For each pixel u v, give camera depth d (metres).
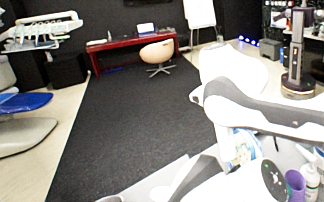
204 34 5.161
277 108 0.254
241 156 0.802
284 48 3.275
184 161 0.779
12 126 1.998
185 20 4.731
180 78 3.348
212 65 0.390
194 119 2.229
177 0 4.496
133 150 1.825
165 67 3.740
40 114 2.494
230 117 0.282
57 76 3.113
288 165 0.754
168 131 2.055
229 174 0.406
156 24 4.319
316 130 0.238
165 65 4.013
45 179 1.575
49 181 1.555
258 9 5.893
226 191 0.277
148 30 4.159
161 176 0.719
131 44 3.712
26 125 2.048
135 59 4.205
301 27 2.221
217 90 0.290
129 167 1.644
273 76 3.227
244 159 0.787
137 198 0.645
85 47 3.604
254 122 0.273
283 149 0.831
